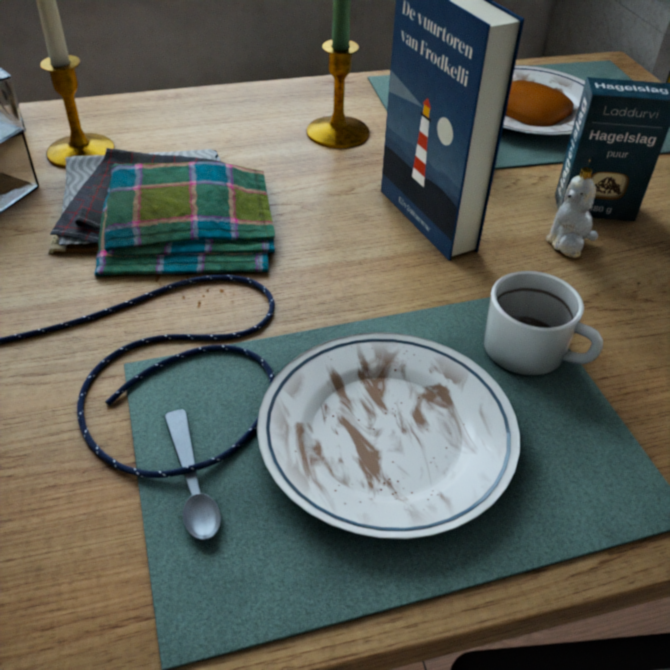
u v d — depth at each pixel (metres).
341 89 0.922
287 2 1.495
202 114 0.997
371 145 0.948
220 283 0.740
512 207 0.853
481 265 0.772
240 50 1.539
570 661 0.767
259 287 0.731
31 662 0.465
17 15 1.384
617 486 0.570
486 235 0.811
